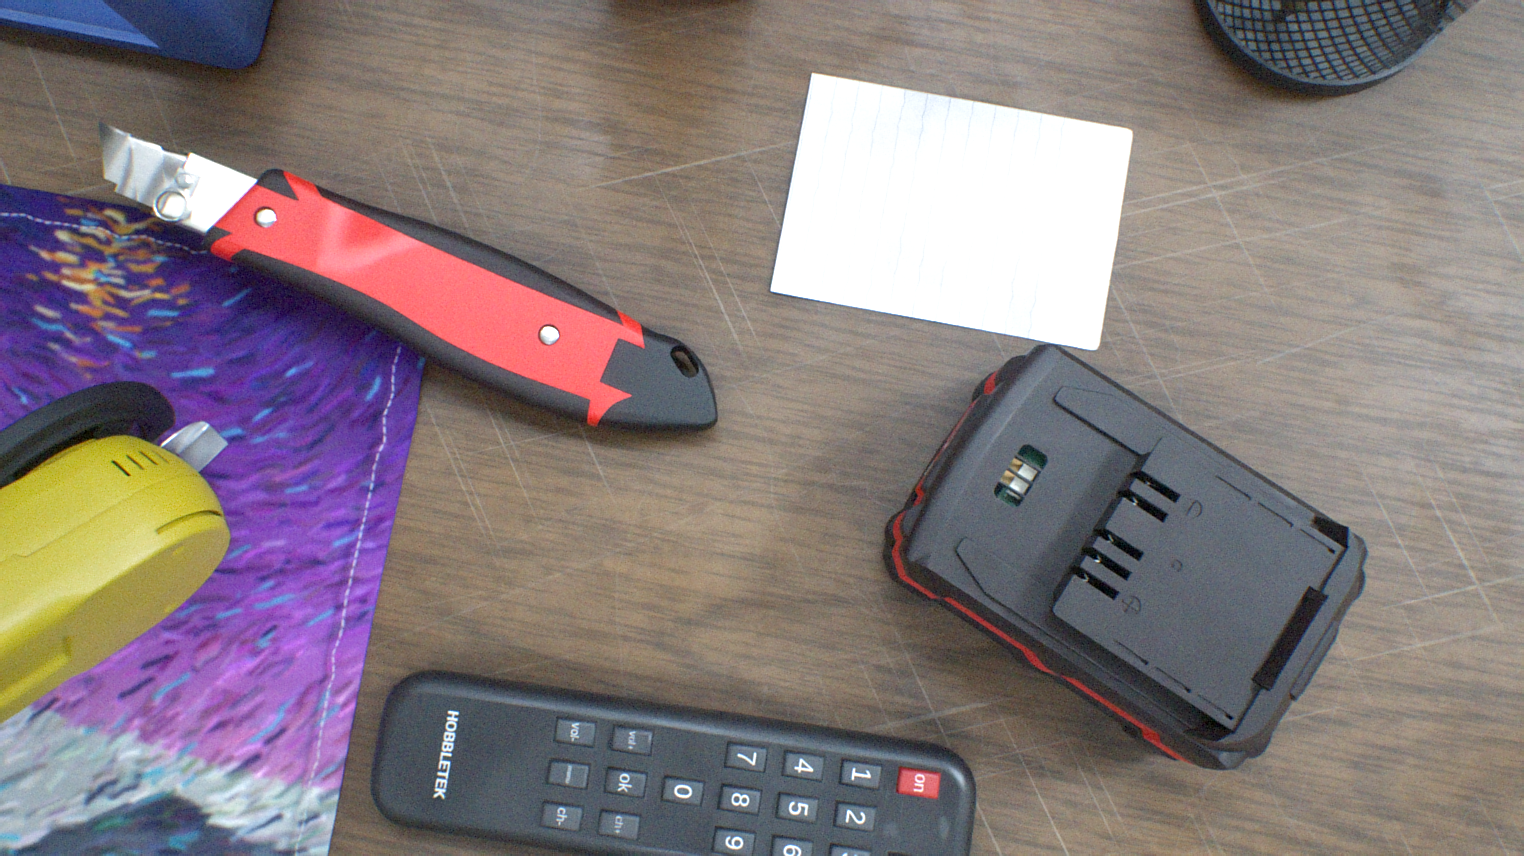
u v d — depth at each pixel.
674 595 0.388
